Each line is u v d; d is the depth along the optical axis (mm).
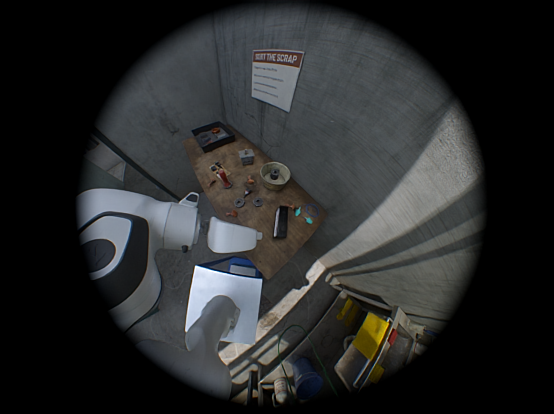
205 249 1036
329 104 257
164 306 583
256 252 433
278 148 594
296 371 388
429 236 198
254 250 435
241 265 904
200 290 341
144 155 476
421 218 209
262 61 258
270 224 505
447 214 136
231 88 497
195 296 320
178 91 377
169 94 351
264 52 223
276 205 559
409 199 225
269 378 366
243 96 486
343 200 467
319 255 1120
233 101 582
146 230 73
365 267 586
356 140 274
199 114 618
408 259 296
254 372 456
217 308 268
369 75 131
